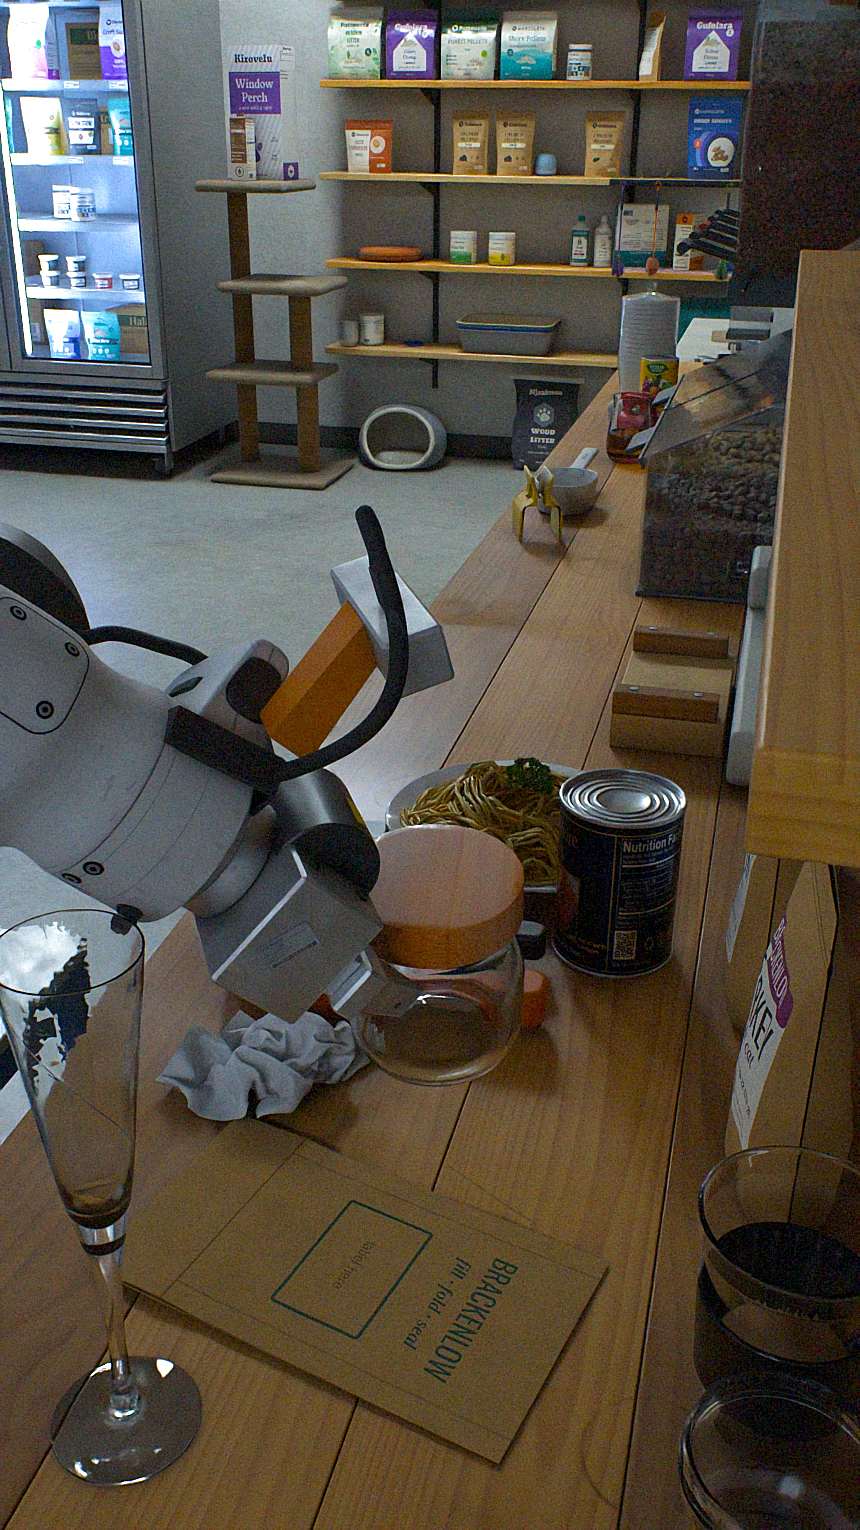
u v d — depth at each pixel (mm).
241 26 5627
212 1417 604
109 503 5351
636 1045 850
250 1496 569
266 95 5131
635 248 5433
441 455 5924
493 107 5521
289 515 5214
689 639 1369
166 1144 764
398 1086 812
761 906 817
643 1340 645
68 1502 566
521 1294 666
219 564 4633
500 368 5955
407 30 5250
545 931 918
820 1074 647
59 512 5223
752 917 826
